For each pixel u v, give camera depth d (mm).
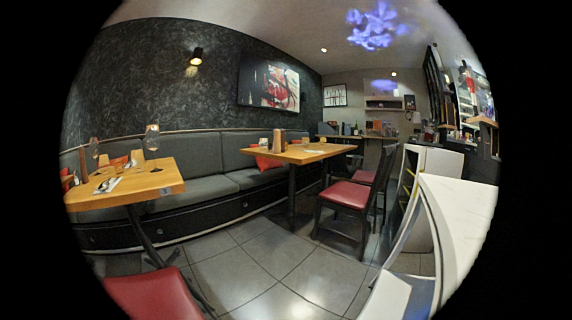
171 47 829
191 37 950
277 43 1773
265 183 1434
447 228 72
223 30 1199
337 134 2786
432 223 146
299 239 1038
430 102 1273
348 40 1446
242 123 1709
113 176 280
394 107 1993
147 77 752
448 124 779
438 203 139
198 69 1156
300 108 2475
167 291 152
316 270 691
